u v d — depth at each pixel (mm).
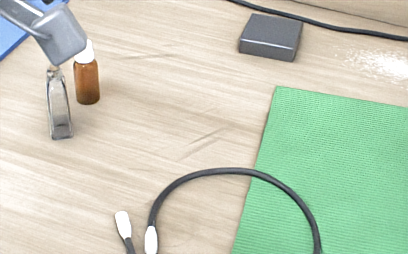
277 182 698
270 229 658
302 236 652
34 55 882
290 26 907
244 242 645
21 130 768
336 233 655
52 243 644
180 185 708
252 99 821
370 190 701
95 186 703
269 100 820
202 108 805
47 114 790
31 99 811
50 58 366
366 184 707
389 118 792
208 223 668
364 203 686
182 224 667
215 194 699
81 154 740
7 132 764
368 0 953
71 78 845
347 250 639
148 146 752
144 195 695
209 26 944
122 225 648
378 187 704
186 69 865
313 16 972
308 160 734
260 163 729
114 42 908
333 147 751
